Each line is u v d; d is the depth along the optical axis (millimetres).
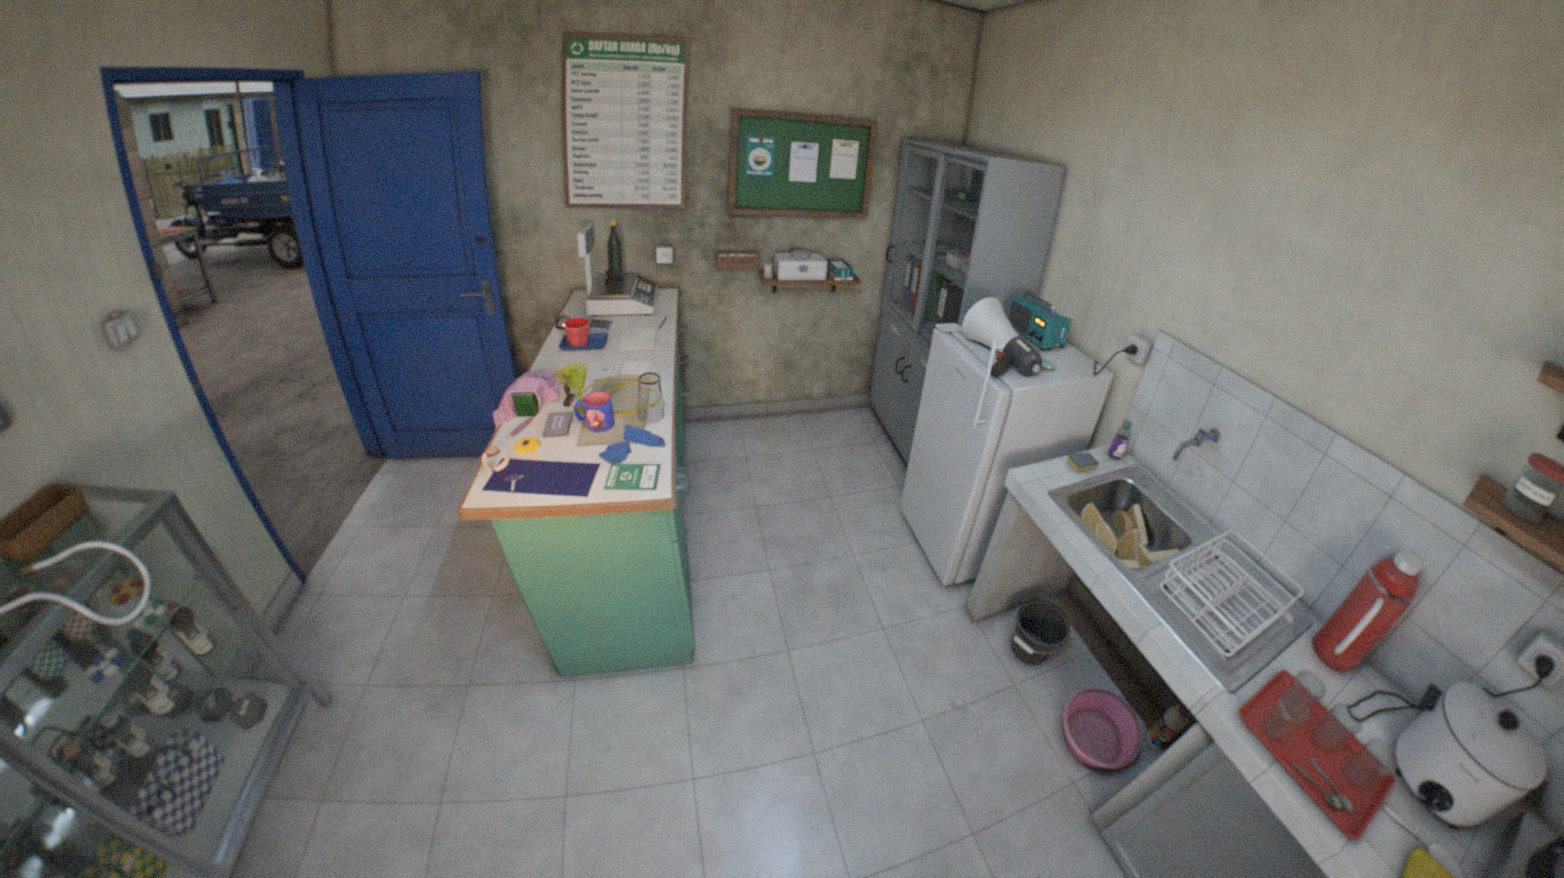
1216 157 1363
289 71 1347
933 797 1162
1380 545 859
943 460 1950
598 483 1200
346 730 937
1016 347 1703
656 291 2411
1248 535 1219
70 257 573
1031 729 1377
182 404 912
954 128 2791
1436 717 545
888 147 2705
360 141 1586
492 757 1041
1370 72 894
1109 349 1838
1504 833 370
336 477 1852
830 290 2916
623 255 2442
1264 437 1205
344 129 1541
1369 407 935
